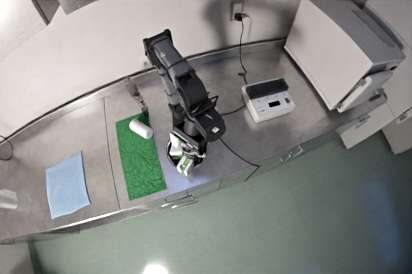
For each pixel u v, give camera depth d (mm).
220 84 977
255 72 1015
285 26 1026
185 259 1352
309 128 877
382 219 1398
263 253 1366
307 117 902
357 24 657
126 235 1415
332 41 701
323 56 799
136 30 744
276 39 1120
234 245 1400
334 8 700
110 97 953
